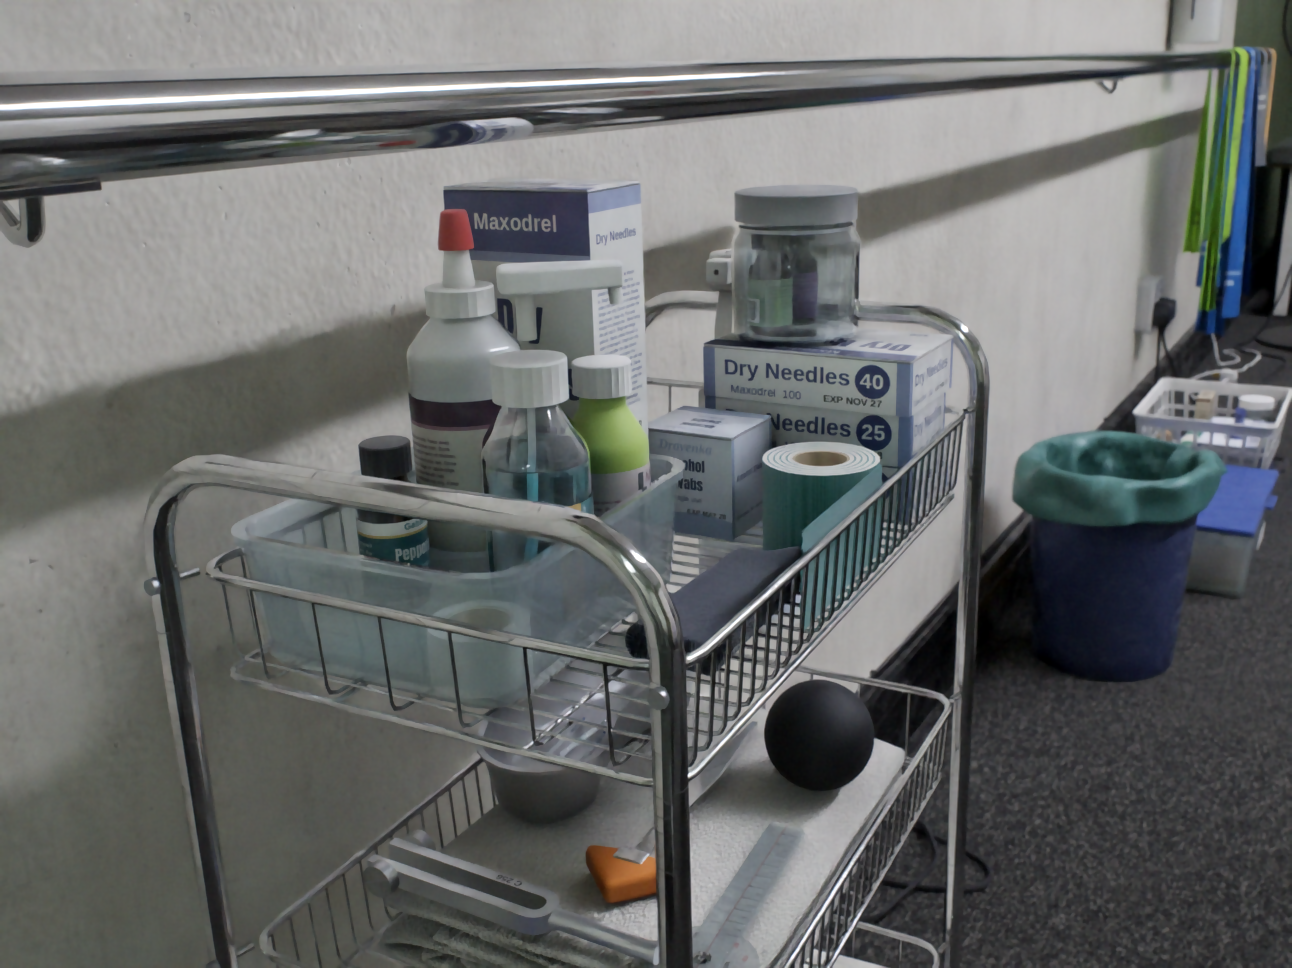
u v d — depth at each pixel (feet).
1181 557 6.170
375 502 1.509
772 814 2.350
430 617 1.601
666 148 3.467
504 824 2.375
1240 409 8.605
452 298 1.965
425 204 2.658
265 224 2.297
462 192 2.134
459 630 1.576
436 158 2.669
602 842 2.294
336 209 2.442
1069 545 6.198
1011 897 4.729
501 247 2.125
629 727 2.577
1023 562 7.270
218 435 2.267
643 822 2.352
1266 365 12.628
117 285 2.050
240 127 1.574
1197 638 6.777
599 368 1.912
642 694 2.576
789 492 2.107
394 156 2.560
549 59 2.962
